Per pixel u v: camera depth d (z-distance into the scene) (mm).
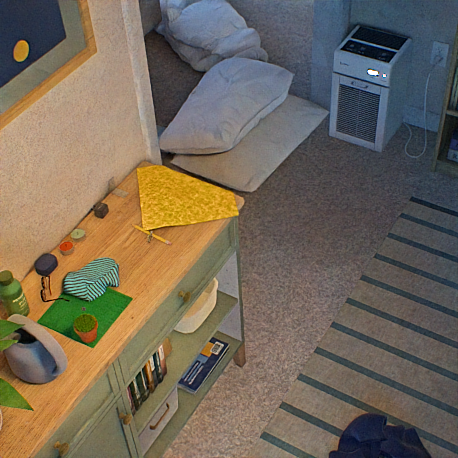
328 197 3317
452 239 3104
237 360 2701
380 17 3365
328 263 3055
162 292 1950
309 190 3354
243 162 3311
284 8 4422
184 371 2294
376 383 2656
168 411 2350
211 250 2165
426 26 3275
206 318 2420
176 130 3289
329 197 3317
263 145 3371
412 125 3628
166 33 4216
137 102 2210
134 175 2266
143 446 2323
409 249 3078
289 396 2638
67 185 2059
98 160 2143
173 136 3287
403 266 3018
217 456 2502
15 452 1659
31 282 1996
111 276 1980
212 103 3294
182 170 3488
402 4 3268
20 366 1737
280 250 3117
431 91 3472
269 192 3358
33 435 1686
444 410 2570
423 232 3139
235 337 2637
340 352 2752
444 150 3373
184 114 3332
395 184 3352
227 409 2620
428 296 2908
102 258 2037
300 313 2889
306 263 3061
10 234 1925
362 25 3440
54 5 1754
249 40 3976
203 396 2495
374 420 2439
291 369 2719
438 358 2714
